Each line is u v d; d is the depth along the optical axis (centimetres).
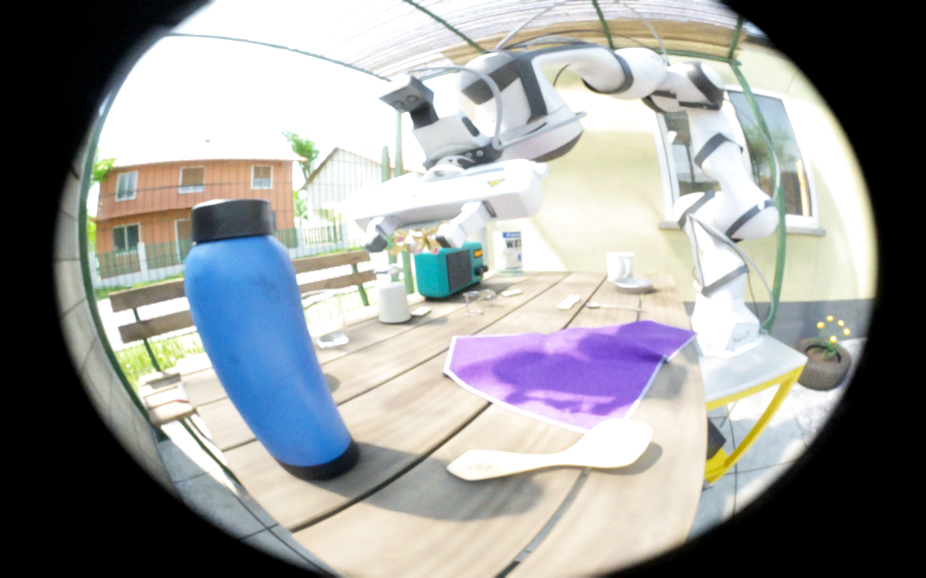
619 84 32.6
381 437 21.3
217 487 39.3
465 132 28.7
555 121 29.4
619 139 143.3
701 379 24.1
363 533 8.7
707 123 37.3
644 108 129.4
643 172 141.5
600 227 161.4
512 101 28.0
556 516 47.0
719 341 41.8
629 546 5.2
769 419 28.8
